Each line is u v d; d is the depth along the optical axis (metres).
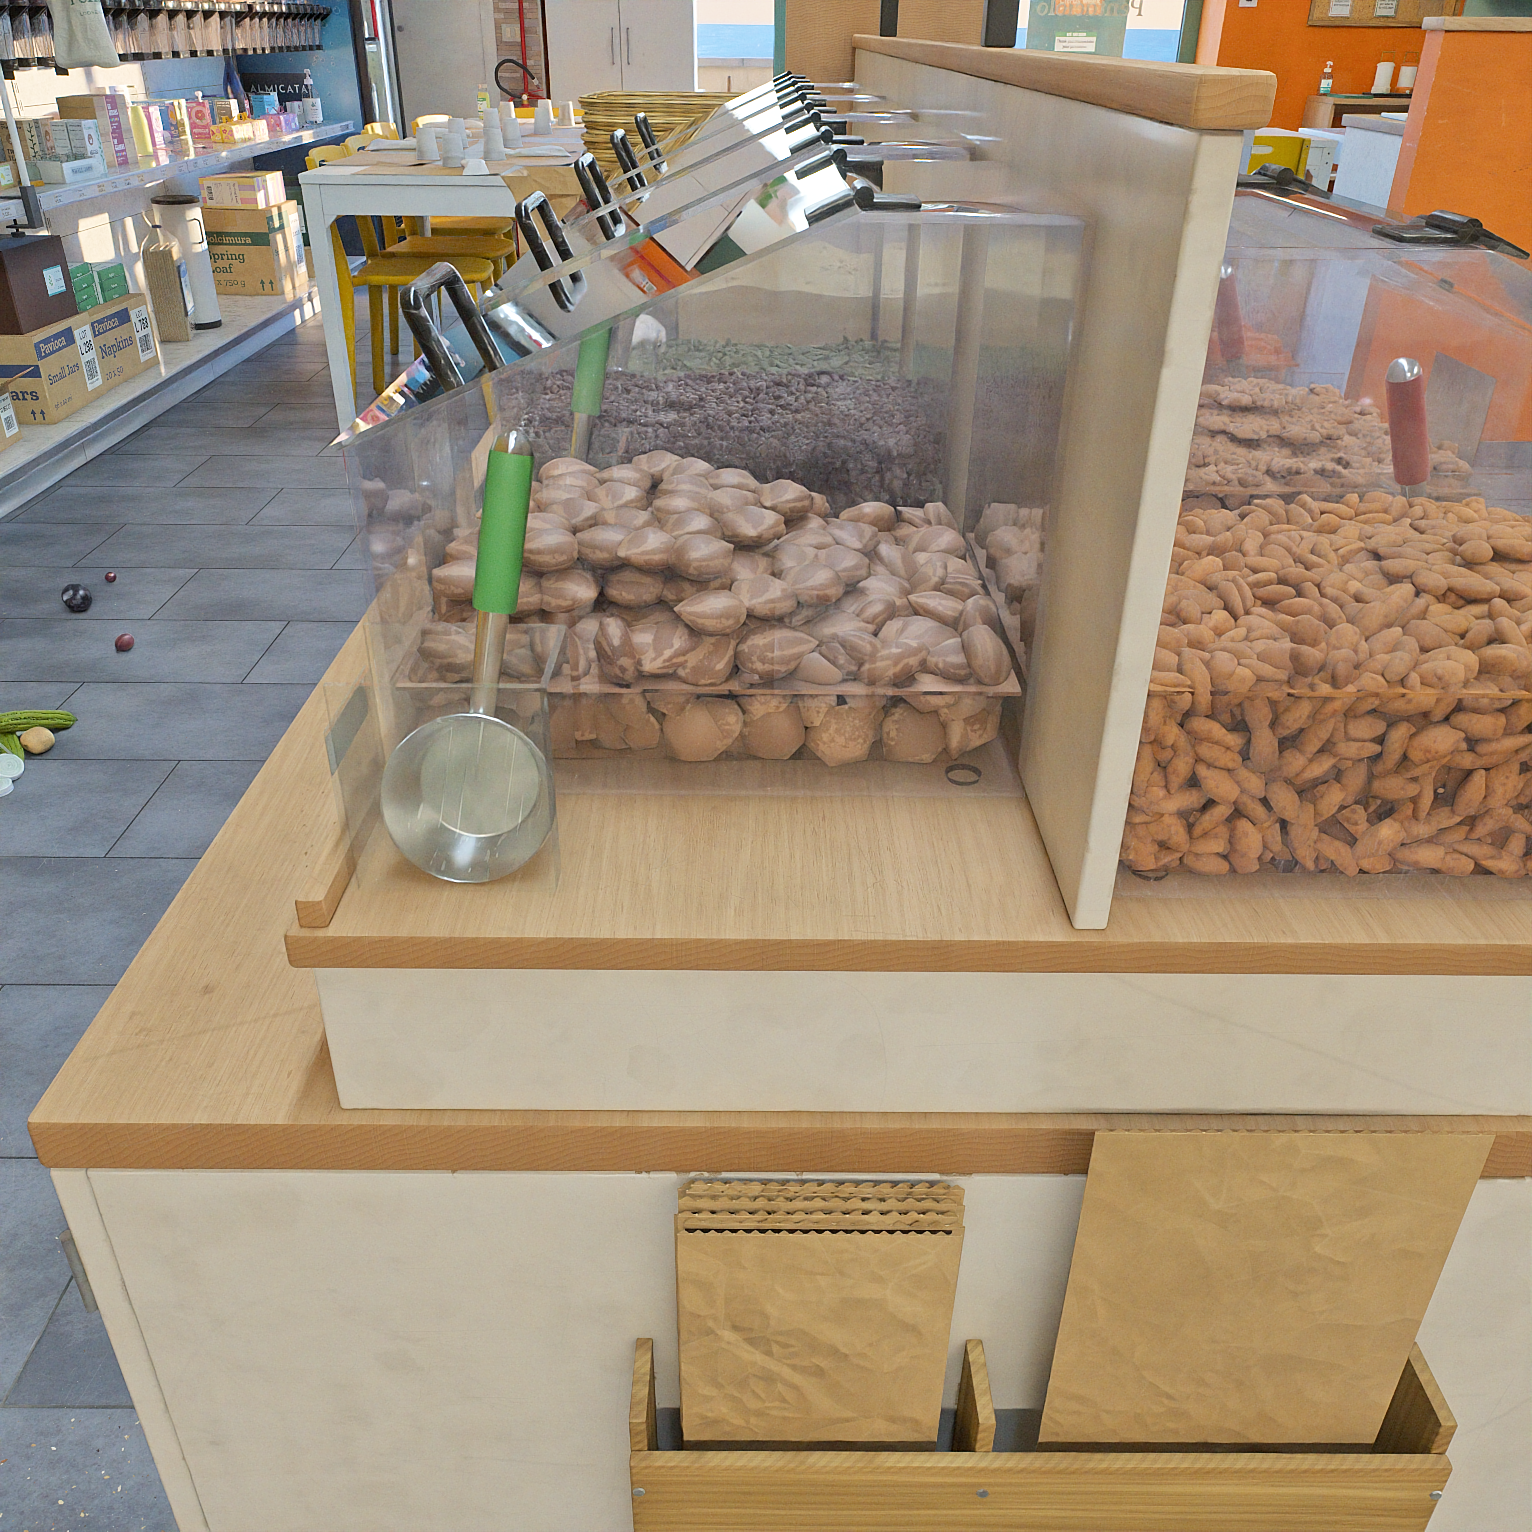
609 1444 0.672
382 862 0.557
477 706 0.531
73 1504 1.117
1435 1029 0.546
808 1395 0.598
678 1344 0.601
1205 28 6.929
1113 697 0.469
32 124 3.759
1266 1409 0.604
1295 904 0.537
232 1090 0.577
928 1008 0.539
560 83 6.809
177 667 2.558
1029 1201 0.584
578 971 0.529
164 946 0.666
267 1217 0.588
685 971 0.530
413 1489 0.691
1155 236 0.419
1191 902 0.538
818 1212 0.552
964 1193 0.568
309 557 3.088
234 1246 0.598
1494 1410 0.659
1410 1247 0.550
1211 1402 0.601
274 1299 0.616
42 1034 1.632
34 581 2.940
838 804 0.603
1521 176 3.450
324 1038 0.607
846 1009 0.540
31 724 2.258
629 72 6.784
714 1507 0.610
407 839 0.543
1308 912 0.533
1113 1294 0.564
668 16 6.660
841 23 1.710
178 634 2.695
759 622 0.599
